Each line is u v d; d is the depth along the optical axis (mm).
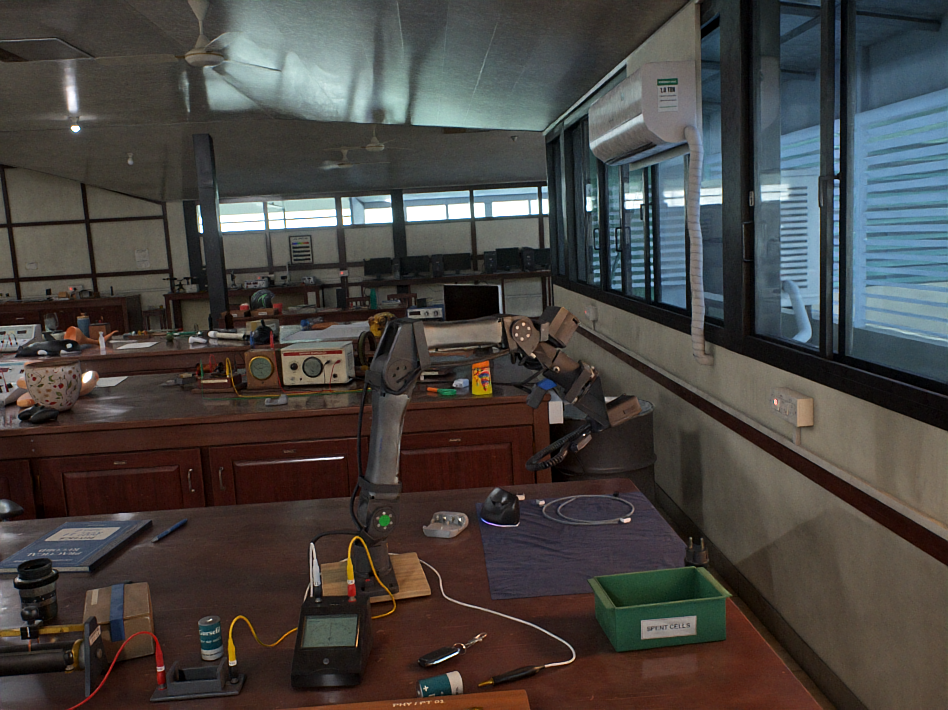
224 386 3762
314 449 3291
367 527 1530
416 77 6215
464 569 1621
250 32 5484
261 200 13649
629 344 5174
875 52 4343
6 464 3237
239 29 5441
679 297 8142
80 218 13563
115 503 3279
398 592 1495
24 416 3366
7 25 5520
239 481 3293
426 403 3284
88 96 8134
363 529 1522
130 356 5436
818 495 2709
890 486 2272
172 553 1797
